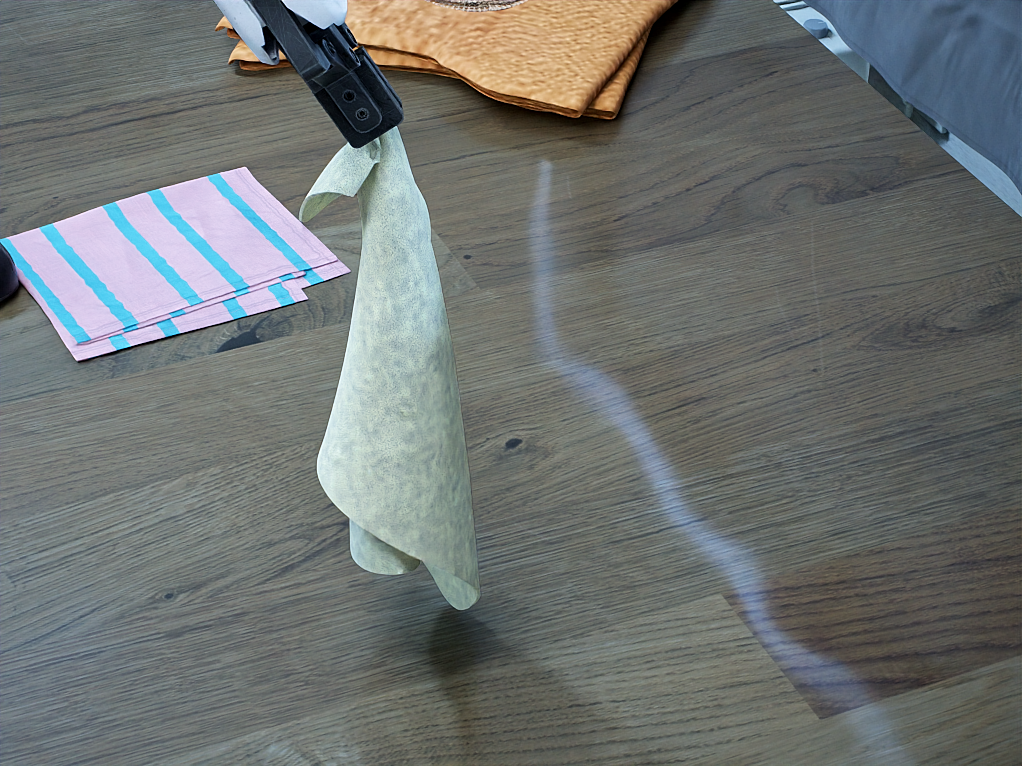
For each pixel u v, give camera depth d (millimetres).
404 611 1502
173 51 2067
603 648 1478
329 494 1365
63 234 1827
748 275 1805
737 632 1491
